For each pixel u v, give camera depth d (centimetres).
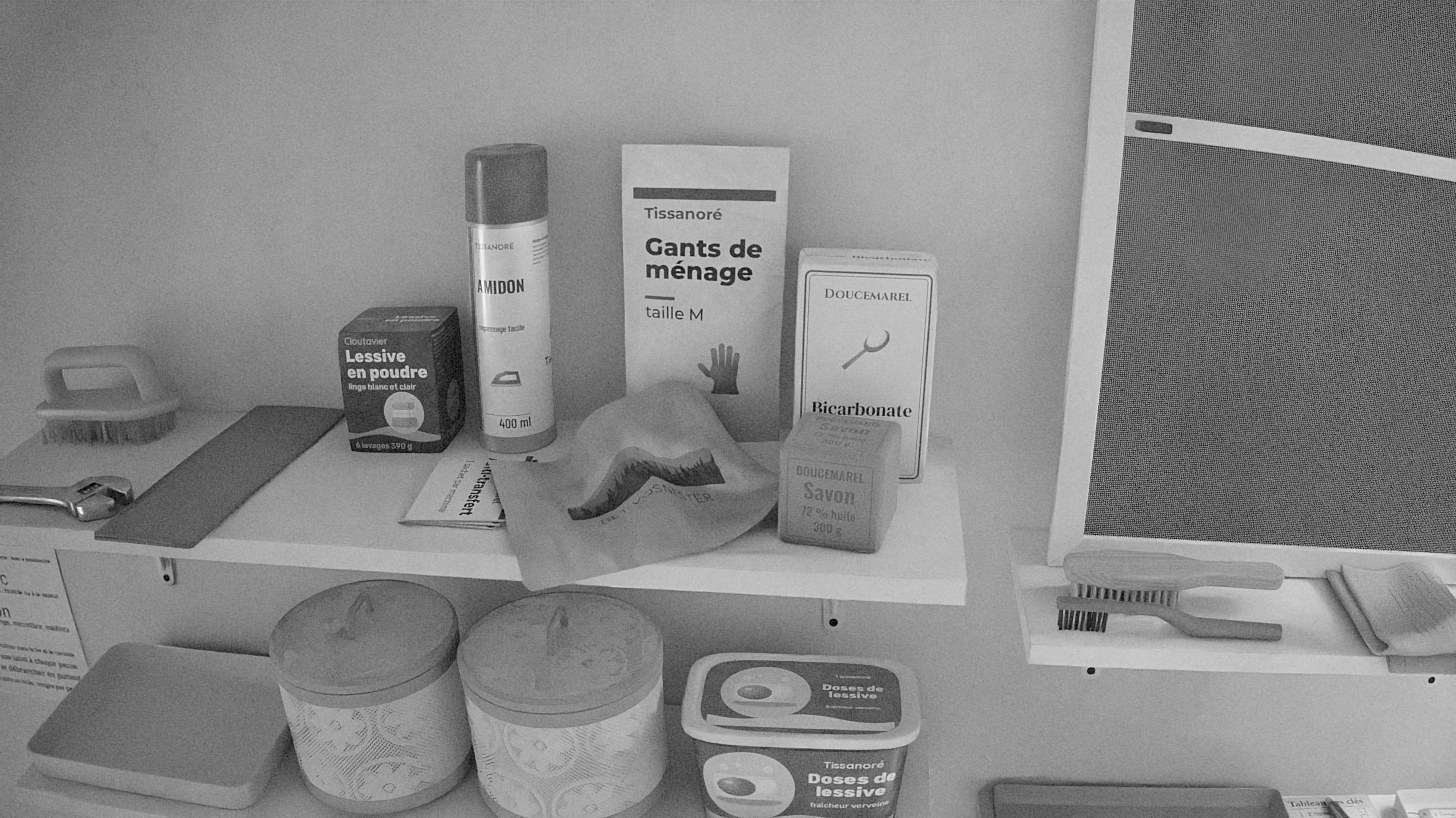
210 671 104.7
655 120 85.3
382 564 75.5
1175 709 110.7
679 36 82.3
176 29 78.9
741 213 85.8
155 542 72.5
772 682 95.7
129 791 88.3
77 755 91.2
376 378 85.4
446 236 88.9
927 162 87.2
